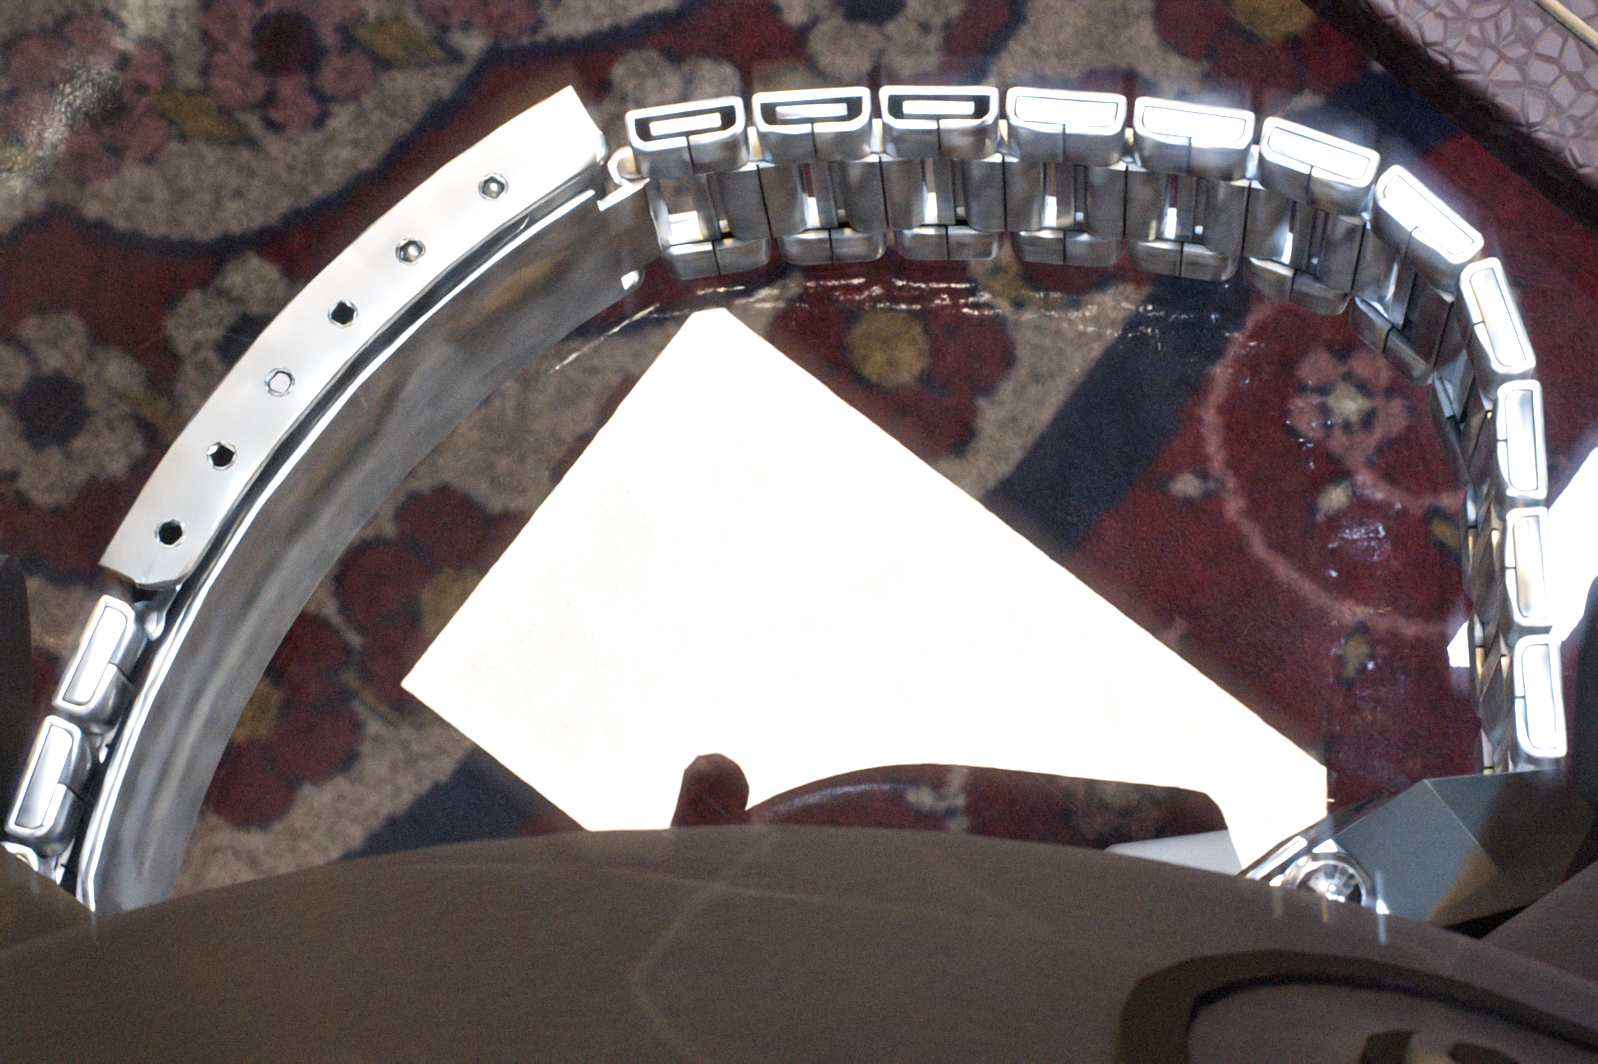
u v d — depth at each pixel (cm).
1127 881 6.7
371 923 6.5
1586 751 19.3
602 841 6.8
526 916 6.5
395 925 6.5
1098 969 6.3
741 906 6.5
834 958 6.2
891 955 6.3
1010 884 6.6
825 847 6.8
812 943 6.3
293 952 6.5
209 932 6.7
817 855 6.7
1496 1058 6.1
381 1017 6.1
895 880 6.6
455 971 6.3
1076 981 6.2
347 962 6.4
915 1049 5.9
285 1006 6.2
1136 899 6.7
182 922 6.8
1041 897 6.6
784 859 6.7
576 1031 6.0
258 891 6.8
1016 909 6.5
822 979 6.2
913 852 6.8
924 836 6.9
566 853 6.8
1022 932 6.4
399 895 6.7
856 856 6.7
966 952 6.3
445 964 6.3
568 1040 5.9
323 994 6.3
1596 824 19.1
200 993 6.4
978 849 6.8
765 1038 5.9
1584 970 12.2
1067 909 6.6
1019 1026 6.0
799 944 6.3
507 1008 6.1
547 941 6.4
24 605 19.4
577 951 6.3
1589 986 6.9
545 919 6.5
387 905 6.6
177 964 6.5
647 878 6.6
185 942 6.6
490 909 6.5
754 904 6.5
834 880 6.6
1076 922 6.5
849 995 6.1
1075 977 6.3
